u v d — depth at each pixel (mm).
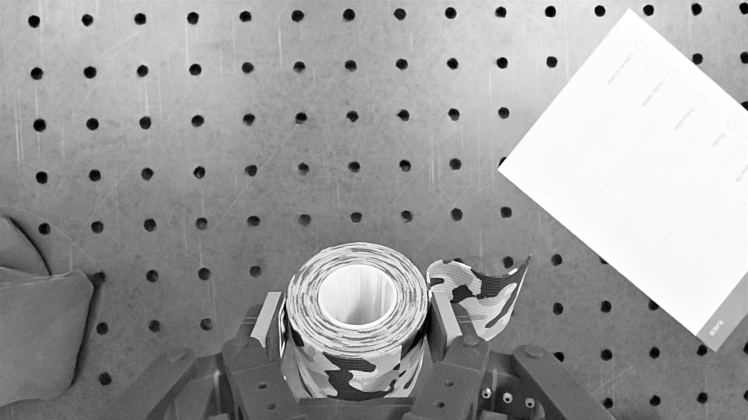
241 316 489
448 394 125
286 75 485
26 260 468
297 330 181
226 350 153
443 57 491
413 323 183
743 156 506
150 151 481
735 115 504
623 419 509
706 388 512
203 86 482
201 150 483
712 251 507
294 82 485
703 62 502
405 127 491
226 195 486
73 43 476
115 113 479
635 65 498
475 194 496
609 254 503
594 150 499
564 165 498
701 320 509
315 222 490
